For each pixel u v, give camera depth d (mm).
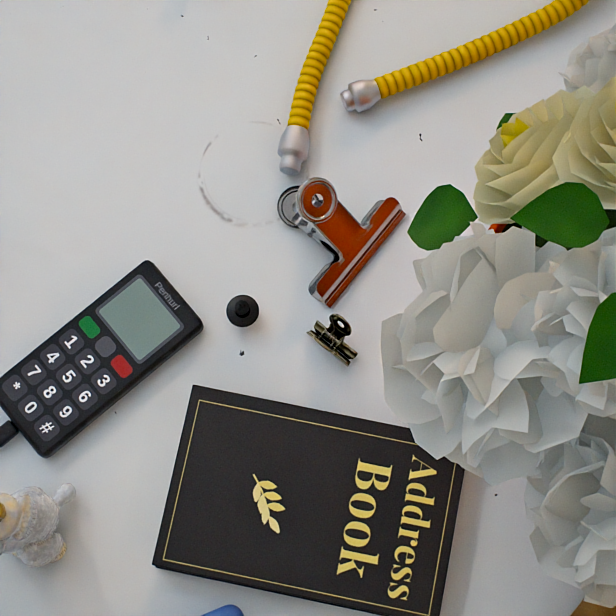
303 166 850
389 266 831
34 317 826
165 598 780
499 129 661
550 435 599
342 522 771
